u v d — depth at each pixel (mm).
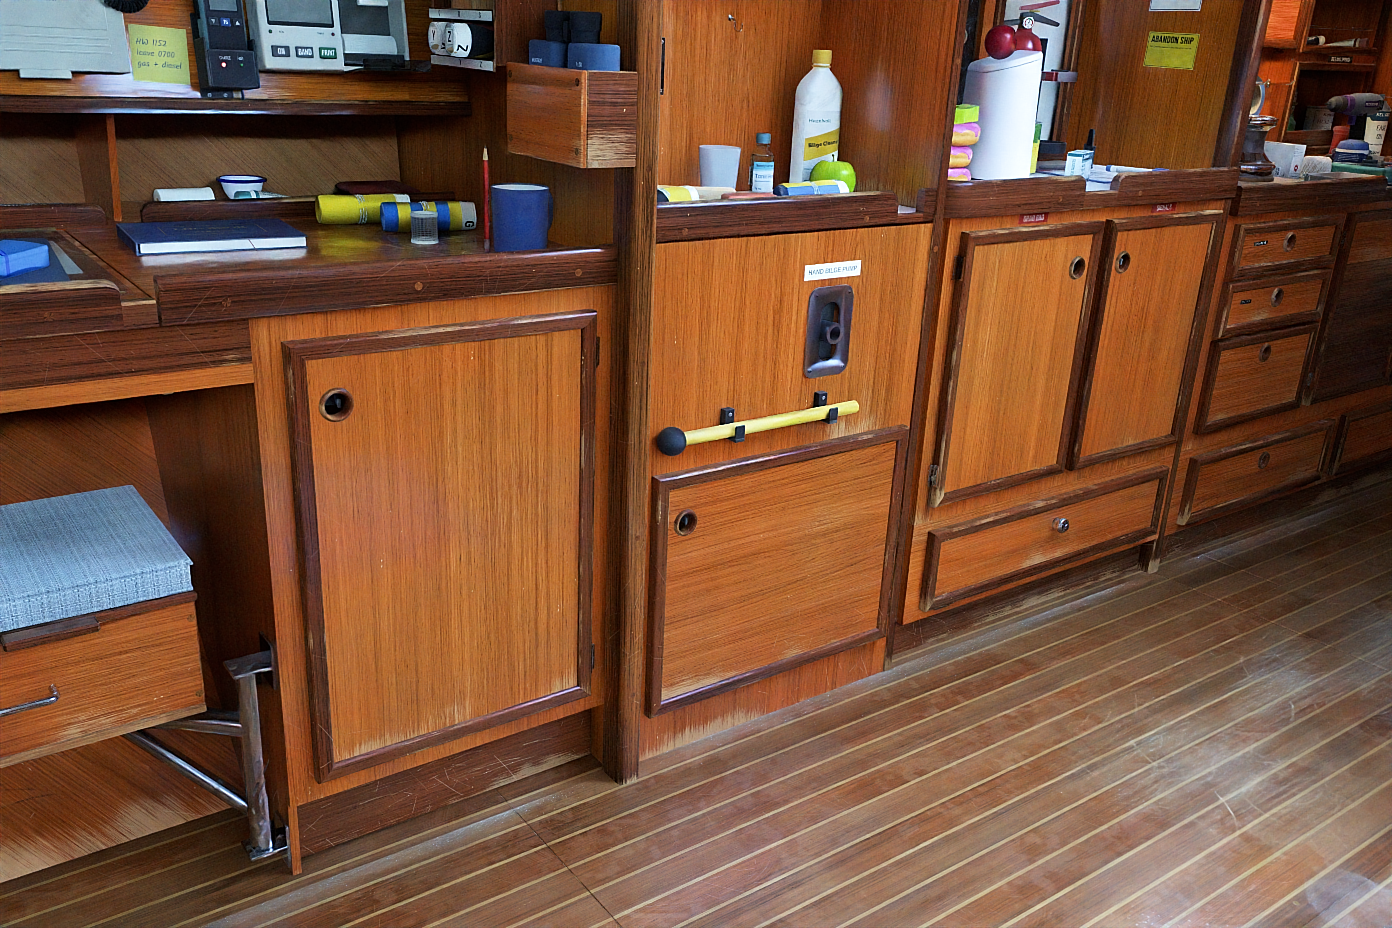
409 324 1532
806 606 2107
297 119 2102
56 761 1756
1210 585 2769
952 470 2234
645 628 1911
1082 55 2732
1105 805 1945
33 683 1450
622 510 1773
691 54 2020
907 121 2034
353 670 1625
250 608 1639
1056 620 2562
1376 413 3220
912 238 2000
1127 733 2152
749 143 2148
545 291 1636
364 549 1578
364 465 1541
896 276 2005
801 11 2128
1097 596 2684
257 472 1494
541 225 1677
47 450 1881
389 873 1711
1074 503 2503
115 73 1653
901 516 2199
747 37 2076
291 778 1635
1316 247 2776
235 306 1377
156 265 1502
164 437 1890
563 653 1836
